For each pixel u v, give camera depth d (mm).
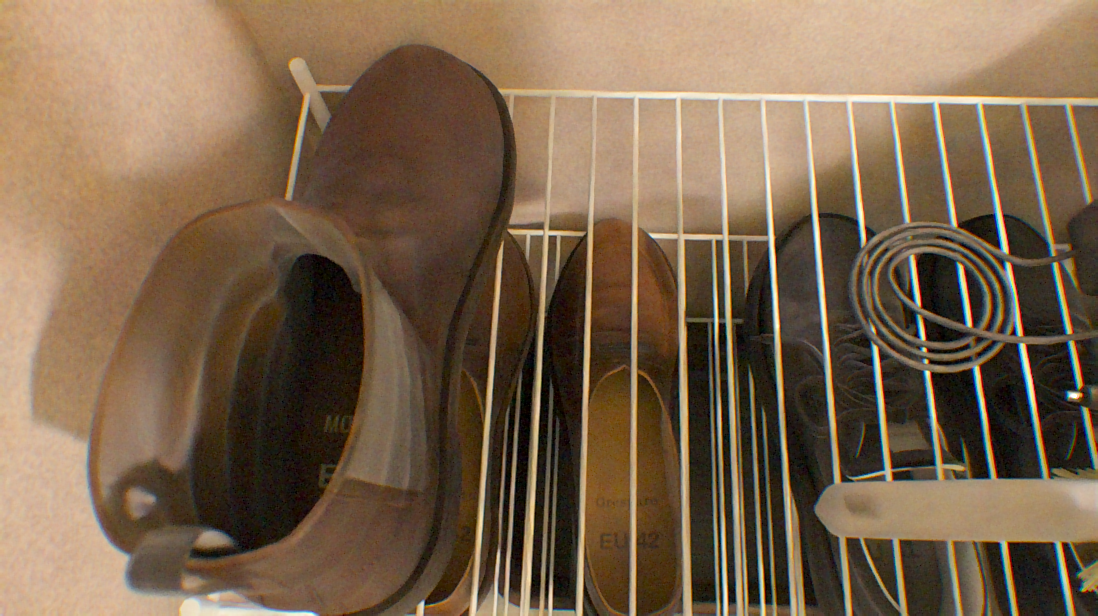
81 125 328
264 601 264
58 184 315
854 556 472
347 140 403
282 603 264
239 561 200
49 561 317
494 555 532
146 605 389
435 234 359
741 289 807
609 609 459
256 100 496
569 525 819
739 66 494
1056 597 479
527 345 597
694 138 567
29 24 296
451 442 365
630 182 626
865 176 603
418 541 314
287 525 342
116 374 226
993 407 537
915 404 483
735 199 643
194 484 275
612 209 667
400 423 263
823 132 554
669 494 531
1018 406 511
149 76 376
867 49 475
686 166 601
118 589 365
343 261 267
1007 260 423
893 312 554
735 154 583
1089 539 311
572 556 700
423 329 347
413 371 294
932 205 638
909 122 539
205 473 279
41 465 310
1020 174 591
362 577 265
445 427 367
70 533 329
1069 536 310
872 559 514
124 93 357
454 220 375
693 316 881
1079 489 313
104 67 342
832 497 313
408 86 411
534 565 806
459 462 381
